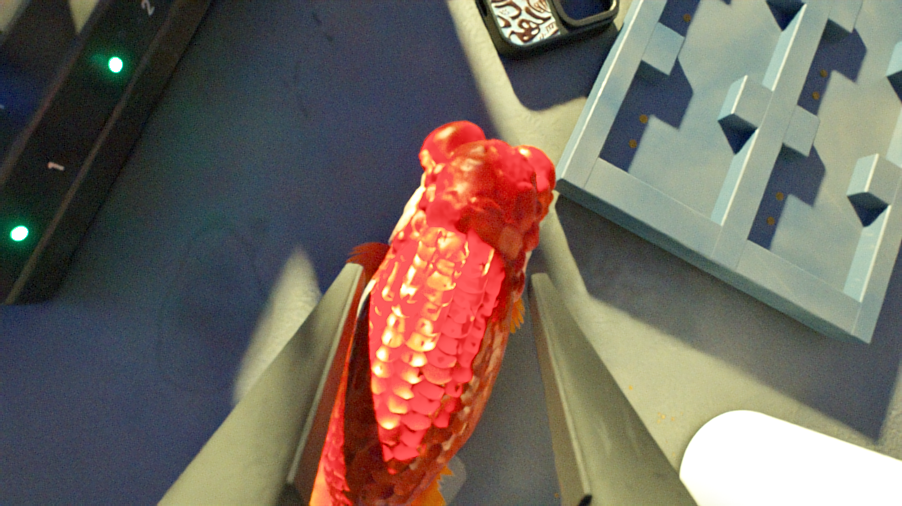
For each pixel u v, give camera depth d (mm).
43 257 159
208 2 189
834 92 232
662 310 217
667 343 216
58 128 143
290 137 195
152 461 174
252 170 191
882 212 221
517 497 196
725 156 217
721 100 220
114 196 181
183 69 190
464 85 211
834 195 226
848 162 229
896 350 237
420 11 211
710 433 204
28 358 170
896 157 228
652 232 201
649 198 197
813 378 227
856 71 236
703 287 222
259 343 185
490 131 211
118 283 178
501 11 205
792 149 213
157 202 183
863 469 149
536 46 207
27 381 170
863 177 223
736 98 211
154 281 180
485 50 215
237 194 189
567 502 75
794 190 222
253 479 65
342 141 199
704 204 213
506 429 198
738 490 175
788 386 224
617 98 199
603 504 65
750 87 212
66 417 171
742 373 221
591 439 74
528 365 203
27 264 155
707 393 216
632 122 211
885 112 237
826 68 233
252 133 193
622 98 200
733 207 204
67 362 172
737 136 220
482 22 216
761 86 213
